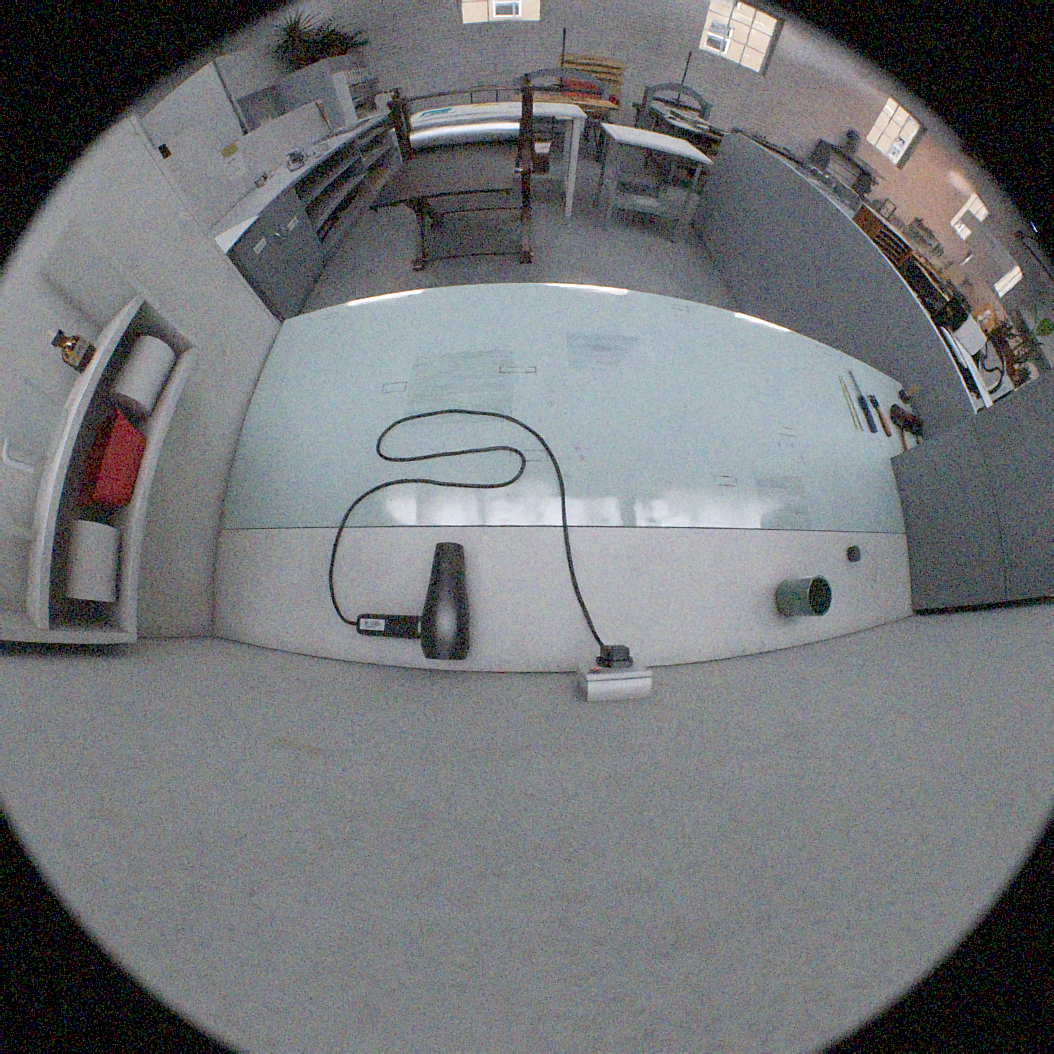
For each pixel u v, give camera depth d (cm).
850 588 58.6
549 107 105.5
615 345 68.2
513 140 108.8
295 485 61.6
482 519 60.6
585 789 18.0
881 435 67.3
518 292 71.2
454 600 51.5
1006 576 22.7
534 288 71.6
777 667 43.2
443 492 61.4
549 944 5.9
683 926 5.8
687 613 57.8
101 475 20.6
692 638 57.0
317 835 10.4
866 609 57.6
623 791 17.2
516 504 61.1
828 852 6.5
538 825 14.1
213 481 57.1
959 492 39.3
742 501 61.9
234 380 58.5
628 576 59.0
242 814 9.6
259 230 104.5
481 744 25.6
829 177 143.5
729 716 27.6
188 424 46.5
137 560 27.7
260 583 57.8
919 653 26.8
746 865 8.1
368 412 64.6
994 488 26.5
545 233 195.1
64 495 17.3
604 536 60.2
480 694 41.8
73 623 16.4
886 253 194.0
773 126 160.2
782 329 72.5
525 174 108.2
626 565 59.3
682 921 6.0
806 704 25.4
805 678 34.1
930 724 10.9
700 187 236.0
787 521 61.3
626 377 66.5
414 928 6.2
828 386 69.2
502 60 137.6
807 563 59.7
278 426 64.3
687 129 138.0
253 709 24.2
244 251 102.1
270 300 143.0
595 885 9.1
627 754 22.8
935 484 48.2
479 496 61.3
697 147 174.5
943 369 49.0
